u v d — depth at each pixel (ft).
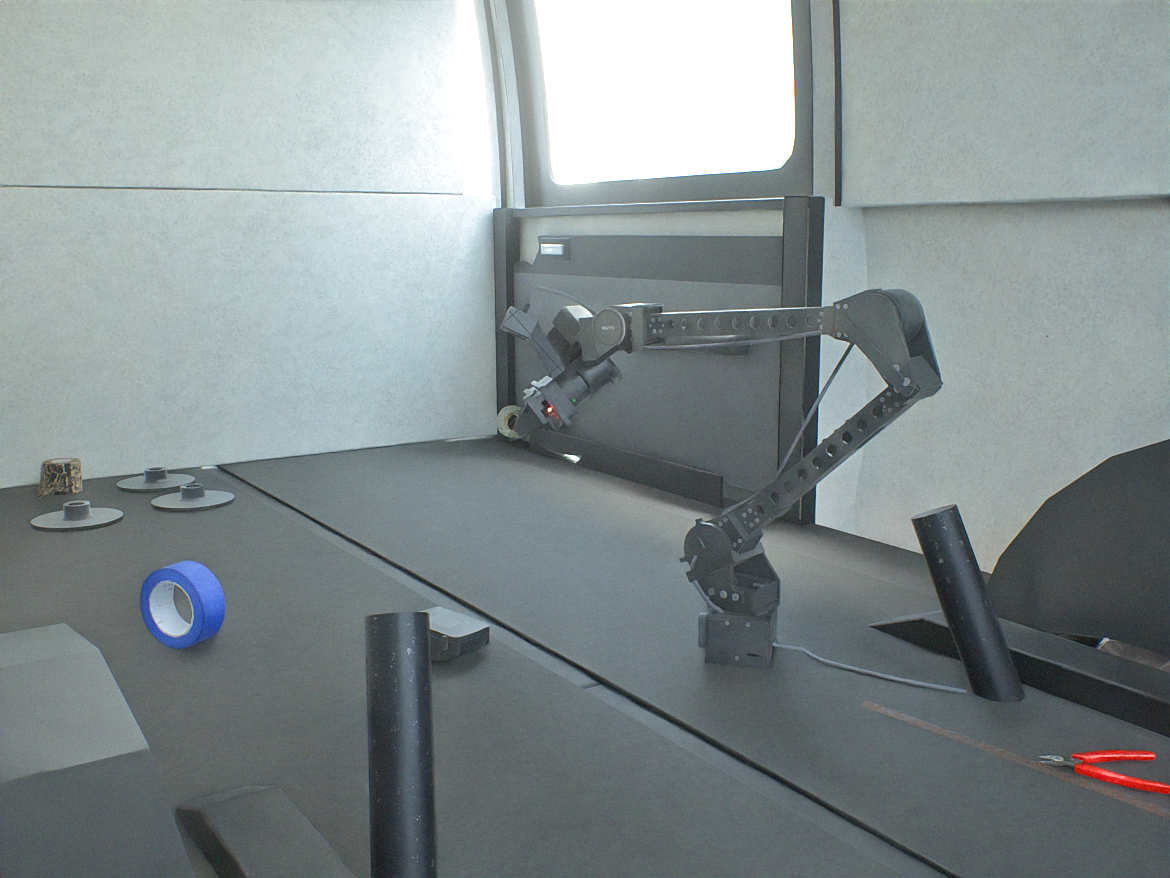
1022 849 3.679
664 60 26.021
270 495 8.728
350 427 10.421
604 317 5.433
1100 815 3.892
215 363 9.697
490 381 11.127
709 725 4.598
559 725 4.604
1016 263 6.883
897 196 7.235
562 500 8.466
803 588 6.353
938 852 3.661
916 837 3.750
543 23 31.323
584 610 6.000
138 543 7.356
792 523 7.875
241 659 5.341
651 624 5.781
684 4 25.263
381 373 10.510
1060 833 3.777
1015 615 5.864
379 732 3.487
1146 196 5.963
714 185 8.673
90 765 1.935
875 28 7.178
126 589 6.406
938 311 7.432
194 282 9.515
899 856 3.688
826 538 7.487
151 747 4.437
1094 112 6.085
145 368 9.402
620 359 9.481
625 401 9.480
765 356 8.047
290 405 10.094
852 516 8.113
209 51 9.333
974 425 7.299
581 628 5.728
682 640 5.553
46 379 9.020
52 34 8.720
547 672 5.158
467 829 3.810
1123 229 6.280
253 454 9.978
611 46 28.837
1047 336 6.821
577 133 30.459
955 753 4.349
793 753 4.350
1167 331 6.189
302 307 10.030
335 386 10.291
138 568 6.806
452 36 10.431
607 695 4.967
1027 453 6.985
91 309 9.124
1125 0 5.857
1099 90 6.045
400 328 10.549
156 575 5.456
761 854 3.650
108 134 9.017
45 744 1.980
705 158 25.174
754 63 23.621
